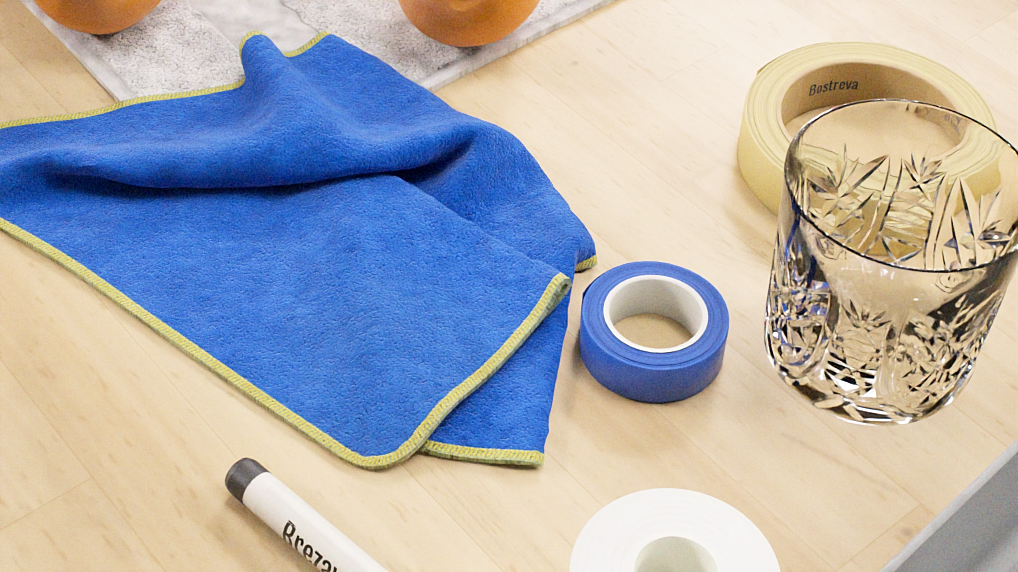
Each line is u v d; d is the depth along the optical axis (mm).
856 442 548
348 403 549
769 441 548
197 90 665
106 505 523
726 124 667
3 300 587
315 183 621
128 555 510
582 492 531
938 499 532
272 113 625
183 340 571
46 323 580
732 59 698
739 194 636
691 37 709
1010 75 694
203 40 693
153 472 533
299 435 545
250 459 522
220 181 616
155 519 520
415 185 628
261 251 604
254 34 659
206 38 694
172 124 649
